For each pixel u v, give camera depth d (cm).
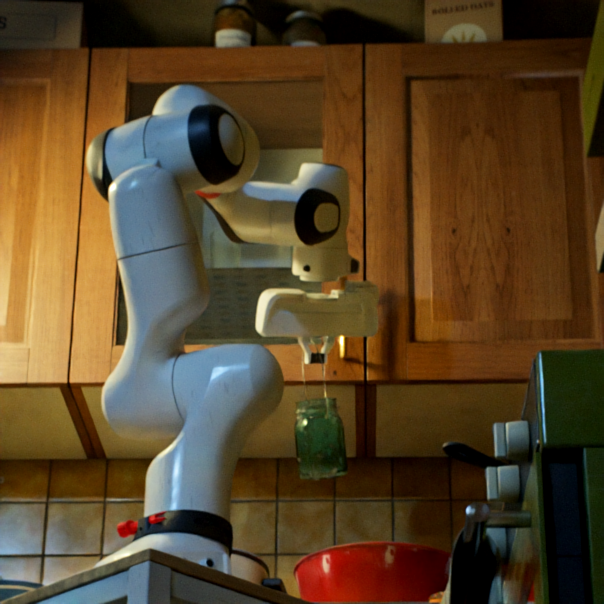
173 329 213.8
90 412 296.2
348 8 336.7
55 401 292.1
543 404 153.0
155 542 199.5
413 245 294.7
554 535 149.1
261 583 273.5
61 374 286.0
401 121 304.7
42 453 313.3
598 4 335.7
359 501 309.9
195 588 180.9
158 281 210.2
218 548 203.8
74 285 293.9
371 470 312.3
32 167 304.6
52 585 188.2
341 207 260.0
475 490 309.7
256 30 327.6
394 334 286.5
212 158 213.5
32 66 313.1
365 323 267.6
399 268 291.9
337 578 256.6
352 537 306.8
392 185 299.1
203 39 346.0
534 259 291.6
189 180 216.5
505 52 309.9
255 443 307.9
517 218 295.2
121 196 210.3
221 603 183.2
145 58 312.8
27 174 303.8
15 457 315.2
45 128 307.4
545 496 150.7
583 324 286.3
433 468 312.0
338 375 283.7
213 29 326.1
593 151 252.1
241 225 256.2
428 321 287.7
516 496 169.8
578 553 148.3
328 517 308.6
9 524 310.9
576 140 302.1
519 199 296.8
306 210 250.8
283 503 310.2
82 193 303.5
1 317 291.3
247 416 210.6
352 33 343.7
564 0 334.6
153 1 335.5
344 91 307.9
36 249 296.8
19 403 293.1
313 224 251.7
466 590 172.0
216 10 328.0
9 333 290.3
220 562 202.5
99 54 313.6
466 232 294.5
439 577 257.8
